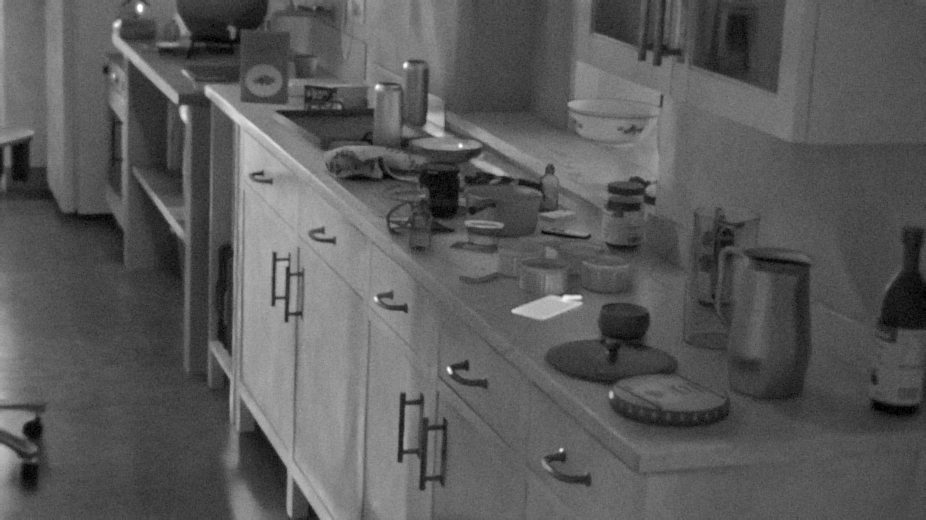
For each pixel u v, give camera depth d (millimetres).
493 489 2914
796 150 2878
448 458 3134
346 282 3749
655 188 3536
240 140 4714
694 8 2550
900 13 2295
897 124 2336
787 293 2507
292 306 4213
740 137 3059
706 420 2405
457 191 3550
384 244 3383
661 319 2917
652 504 2341
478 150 4119
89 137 7080
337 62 5566
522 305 2960
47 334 5670
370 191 3758
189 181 5208
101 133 7092
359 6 5263
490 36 4482
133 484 4478
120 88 6588
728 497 2394
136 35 6171
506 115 4493
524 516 2779
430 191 3529
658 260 3305
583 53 2935
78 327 5760
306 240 4061
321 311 3964
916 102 2337
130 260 6486
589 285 3073
